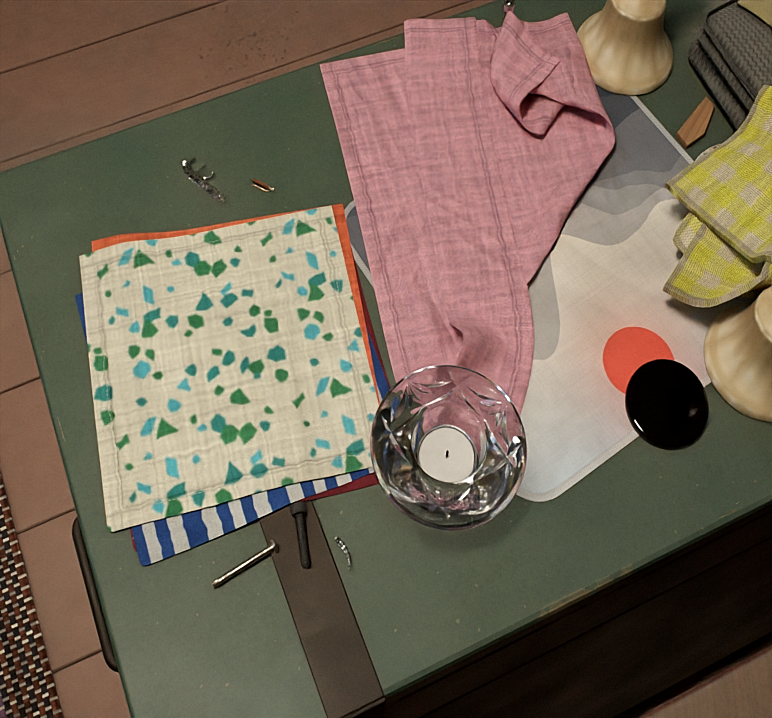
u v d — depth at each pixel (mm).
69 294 747
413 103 832
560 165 808
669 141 826
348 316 740
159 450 690
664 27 883
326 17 1579
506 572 664
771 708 457
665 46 851
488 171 803
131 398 706
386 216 783
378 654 638
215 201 788
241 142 814
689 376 719
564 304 755
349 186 798
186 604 648
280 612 648
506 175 803
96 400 705
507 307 746
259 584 655
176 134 815
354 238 775
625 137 826
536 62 837
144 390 709
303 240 768
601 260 773
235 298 744
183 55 1536
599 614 712
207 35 1555
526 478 692
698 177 763
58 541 1196
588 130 825
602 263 772
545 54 842
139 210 782
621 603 717
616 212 793
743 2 833
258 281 751
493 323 741
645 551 673
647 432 704
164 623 643
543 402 718
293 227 773
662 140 826
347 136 818
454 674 660
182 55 1536
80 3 1576
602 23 839
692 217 755
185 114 825
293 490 679
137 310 737
